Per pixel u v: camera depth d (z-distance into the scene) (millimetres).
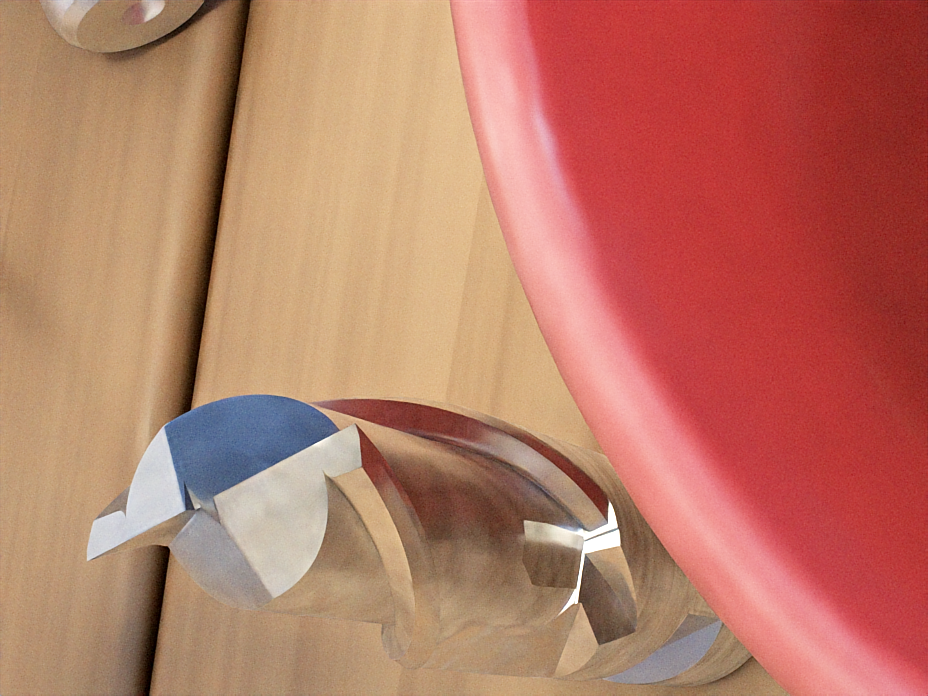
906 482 138
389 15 231
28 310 240
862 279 155
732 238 138
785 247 145
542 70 124
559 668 176
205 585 134
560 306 120
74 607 234
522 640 167
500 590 155
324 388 229
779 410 129
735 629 116
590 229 122
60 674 234
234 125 237
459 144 227
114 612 233
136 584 233
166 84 238
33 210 241
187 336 236
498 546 152
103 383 236
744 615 115
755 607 115
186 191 236
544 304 121
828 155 158
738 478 118
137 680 233
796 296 142
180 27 238
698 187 136
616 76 131
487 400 223
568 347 120
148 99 238
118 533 131
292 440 133
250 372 231
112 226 238
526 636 167
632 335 120
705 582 116
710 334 128
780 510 119
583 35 129
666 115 136
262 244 233
